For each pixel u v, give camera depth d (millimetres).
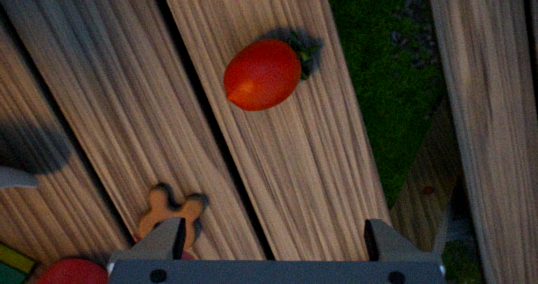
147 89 518
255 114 527
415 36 1259
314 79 508
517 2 767
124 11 483
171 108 526
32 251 617
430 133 1185
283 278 205
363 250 602
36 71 525
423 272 209
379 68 1299
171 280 203
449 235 1013
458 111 849
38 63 508
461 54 805
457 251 1553
